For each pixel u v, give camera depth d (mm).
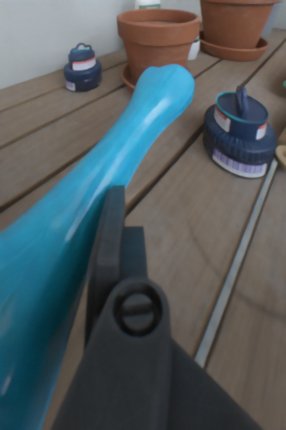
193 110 240
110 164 82
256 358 84
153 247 119
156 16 329
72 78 273
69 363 84
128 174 85
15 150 188
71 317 54
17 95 277
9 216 136
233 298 100
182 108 122
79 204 69
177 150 186
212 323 178
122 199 64
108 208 59
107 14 422
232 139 158
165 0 553
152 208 139
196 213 136
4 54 300
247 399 76
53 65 359
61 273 56
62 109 246
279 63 365
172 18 319
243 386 78
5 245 57
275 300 99
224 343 88
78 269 59
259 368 82
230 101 178
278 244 120
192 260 113
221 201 143
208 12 392
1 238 58
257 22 354
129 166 87
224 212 136
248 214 136
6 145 199
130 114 105
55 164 173
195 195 147
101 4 406
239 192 149
